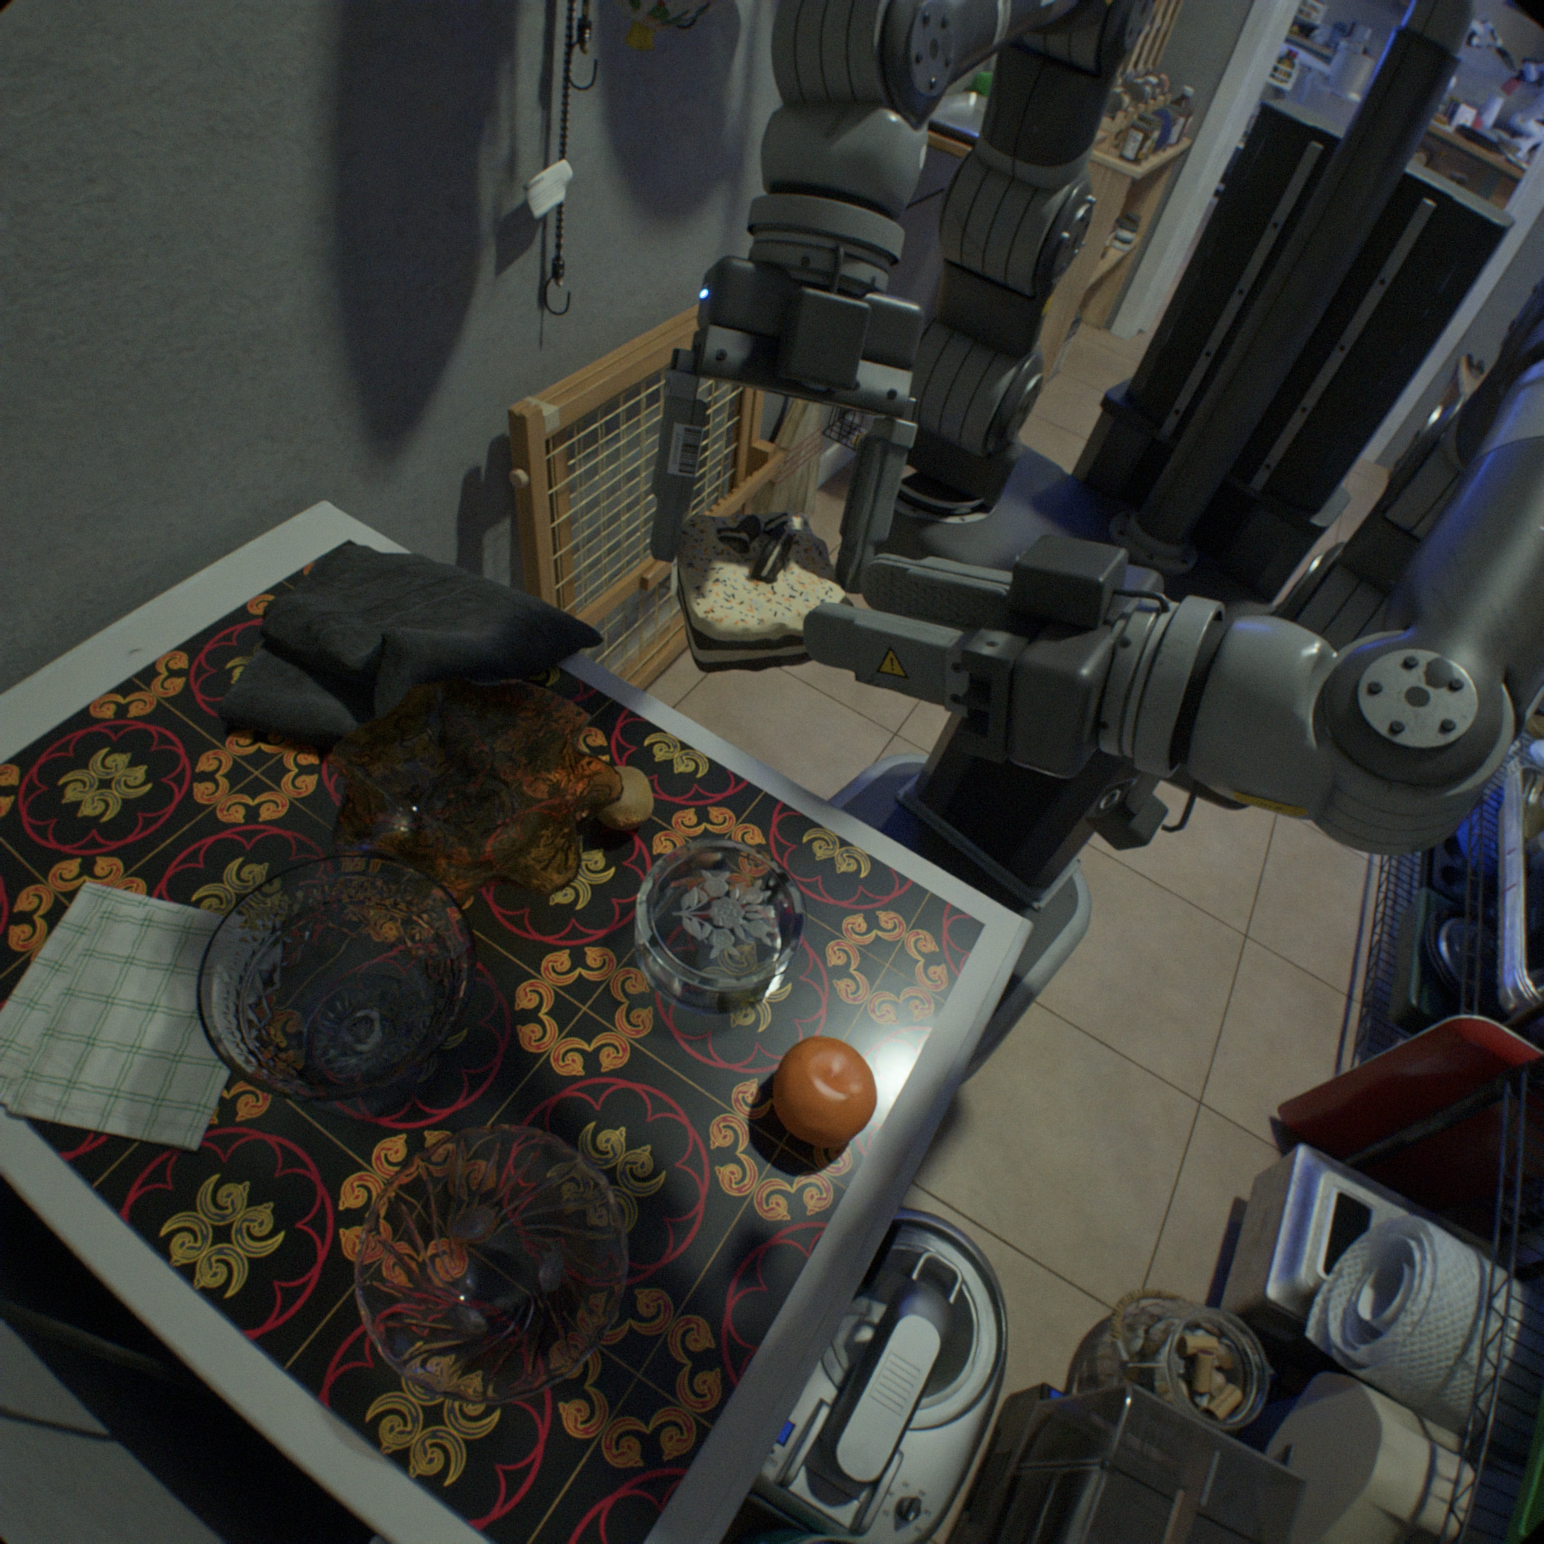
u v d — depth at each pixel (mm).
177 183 630
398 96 752
